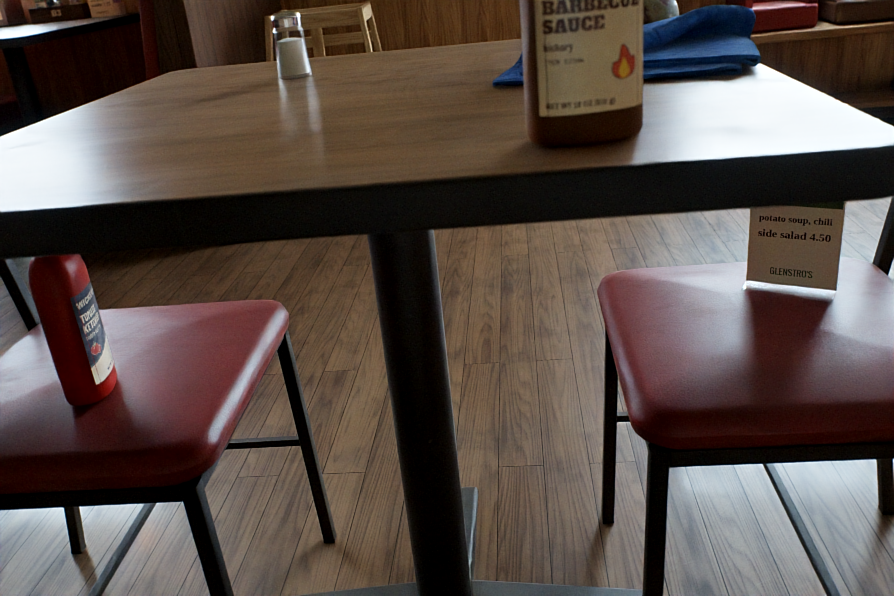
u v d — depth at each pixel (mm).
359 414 1709
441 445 997
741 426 778
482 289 2267
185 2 2547
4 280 1159
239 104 859
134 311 1151
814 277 973
